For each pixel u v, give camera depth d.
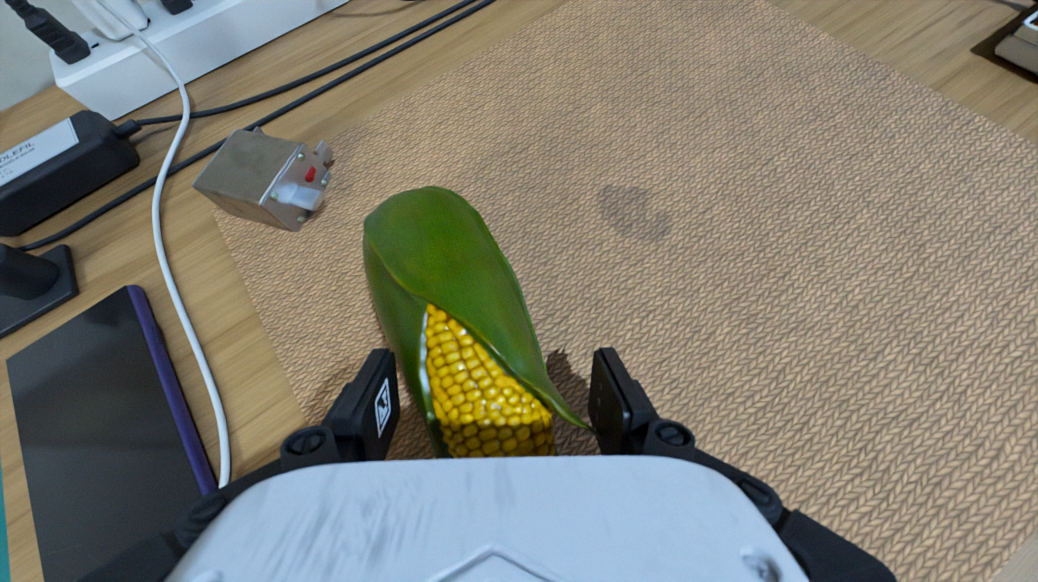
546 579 0.055
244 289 0.220
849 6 0.264
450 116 0.253
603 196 0.217
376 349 0.136
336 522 0.062
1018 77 0.227
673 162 0.221
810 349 0.174
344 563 0.056
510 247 0.209
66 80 0.261
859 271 0.186
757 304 0.184
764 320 0.181
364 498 0.066
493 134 0.243
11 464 0.192
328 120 0.269
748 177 0.213
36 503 0.174
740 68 0.245
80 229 0.251
